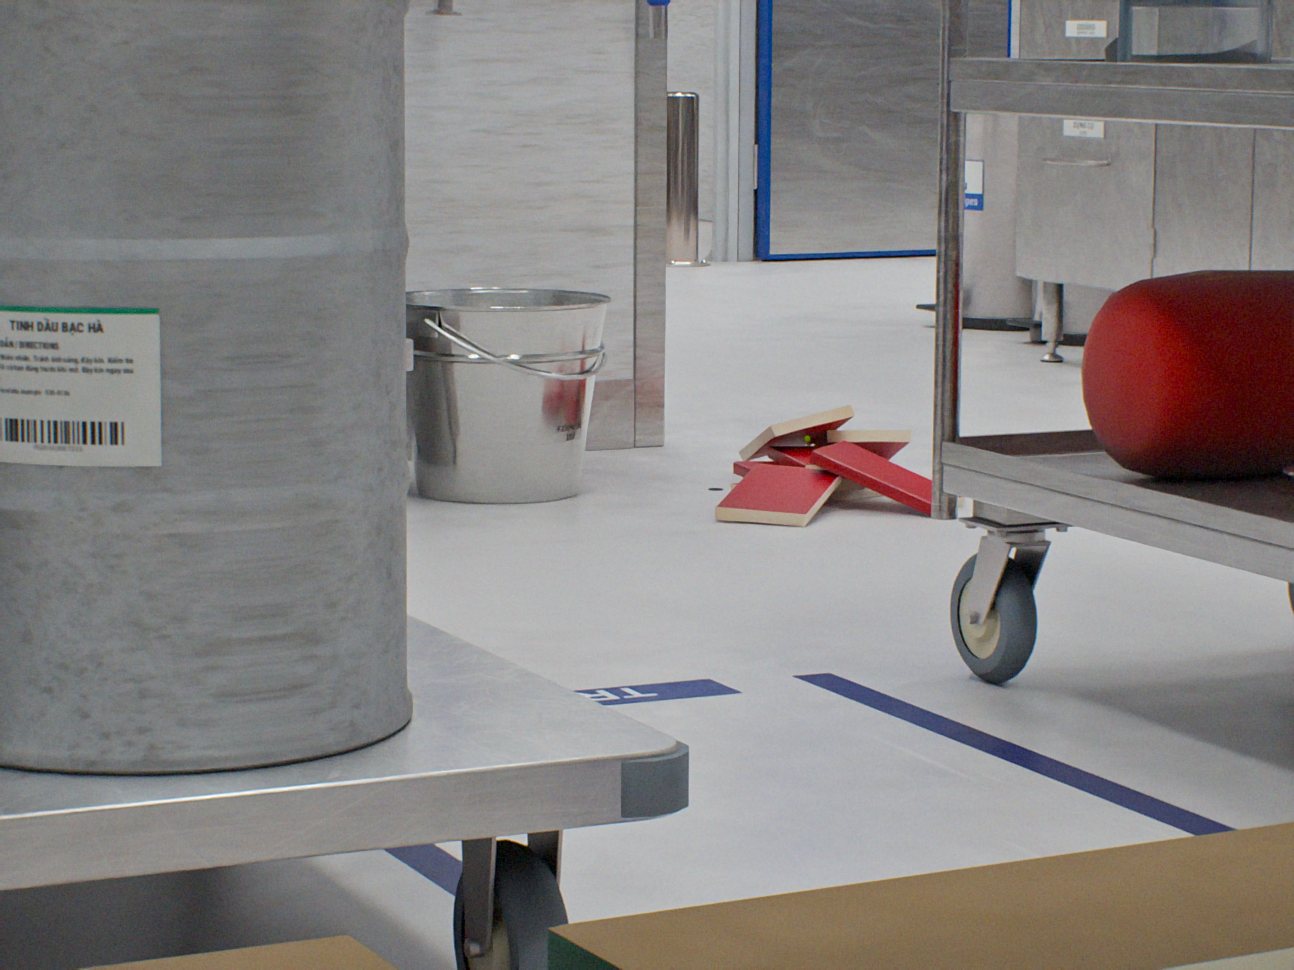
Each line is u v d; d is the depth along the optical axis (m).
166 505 1.769
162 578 1.776
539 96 4.553
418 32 4.465
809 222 8.315
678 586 3.551
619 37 4.594
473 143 4.521
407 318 4.127
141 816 1.732
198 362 1.764
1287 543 2.527
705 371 5.714
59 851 1.715
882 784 2.638
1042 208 5.802
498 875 1.927
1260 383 2.833
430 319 4.089
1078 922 0.691
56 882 1.717
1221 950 0.671
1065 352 6.078
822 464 4.101
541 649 3.193
